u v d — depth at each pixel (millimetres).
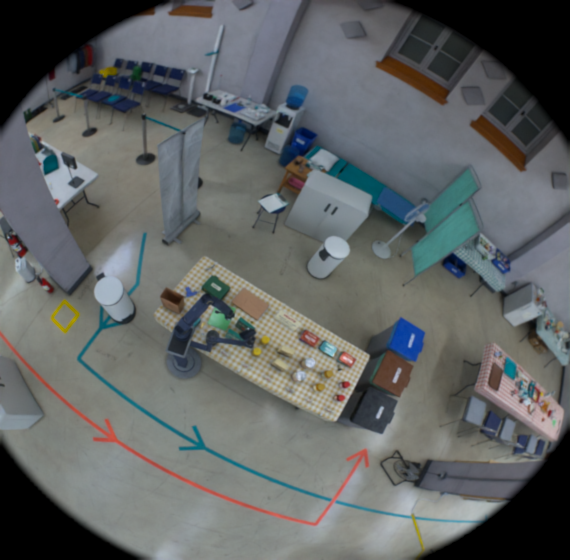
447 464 2675
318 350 2614
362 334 3634
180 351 2069
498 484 1682
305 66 3353
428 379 3603
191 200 3358
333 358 2617
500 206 3578
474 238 4064
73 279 2782
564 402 4026
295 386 2424
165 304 2339
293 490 2598
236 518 2289
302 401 2380
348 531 2418
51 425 2157
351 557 2193
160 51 3792
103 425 2396
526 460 3369
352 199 3356
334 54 2976
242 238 3772
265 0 2363
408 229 4702
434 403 3468
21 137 1078
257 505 2425
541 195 2894
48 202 1780
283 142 4389
